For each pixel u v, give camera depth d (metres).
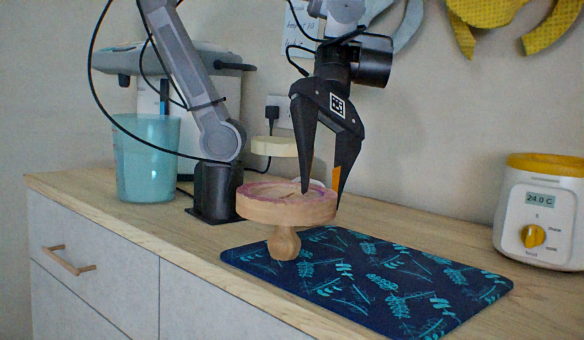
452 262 0.605
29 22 1.294
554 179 0.579
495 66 0.784
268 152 0.918
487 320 0.463
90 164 1.475
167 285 0.650
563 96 0.719
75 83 1.404
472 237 0.733
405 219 0.816
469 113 0.821
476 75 0.807
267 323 0.512
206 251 0.611
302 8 1.060
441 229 0.767
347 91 0.684
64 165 1.420
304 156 0.591
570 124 0.716
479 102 0.807
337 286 0.513
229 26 1.240
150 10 0.695
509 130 0.777
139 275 0.704
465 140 0.830
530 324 0.460
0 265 1.341
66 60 1.376
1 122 1.286
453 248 0.675
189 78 0.712
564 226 0.568
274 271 0.545
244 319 0.539
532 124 0.752
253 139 0.949
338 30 0.696
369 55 0.701
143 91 1.028
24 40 1.292
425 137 0.882
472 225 0.801
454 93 0.836
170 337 0.657
